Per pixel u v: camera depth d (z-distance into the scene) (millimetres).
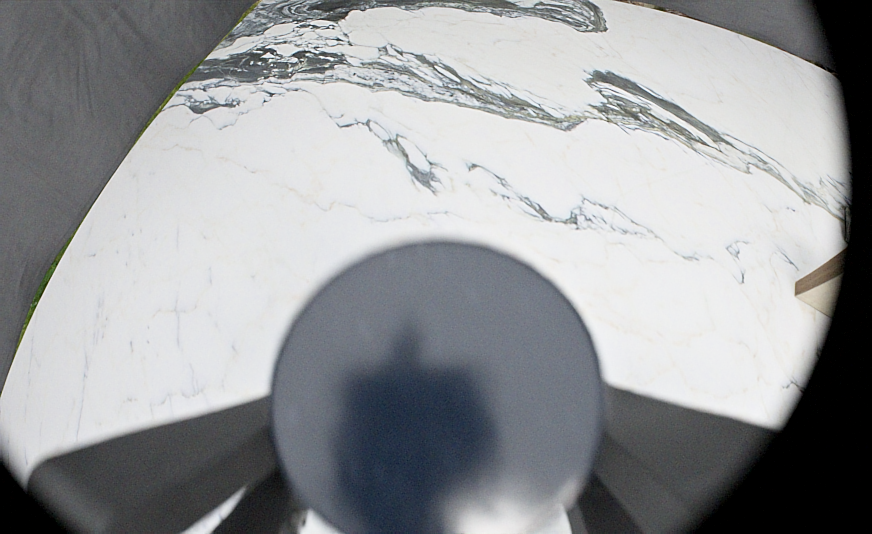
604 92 314
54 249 315
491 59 366
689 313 188
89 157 340
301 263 268
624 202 247
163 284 277
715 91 291
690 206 231
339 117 352
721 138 258
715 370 161
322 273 261
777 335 154
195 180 340
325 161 322
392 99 354
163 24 406
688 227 223
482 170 288
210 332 246
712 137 261
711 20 354
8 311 254
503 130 308
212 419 52
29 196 276
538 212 258
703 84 299
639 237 229
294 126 357
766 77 289
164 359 237
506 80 344
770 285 176
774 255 187
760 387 140
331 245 273
